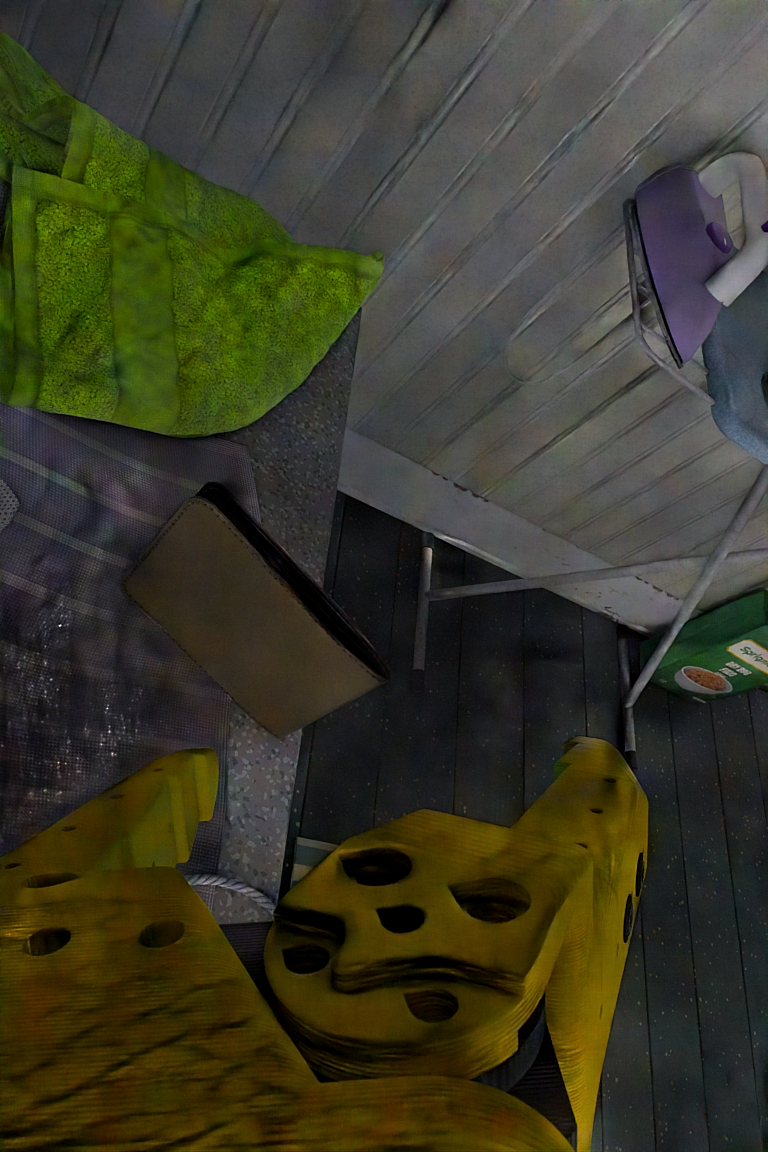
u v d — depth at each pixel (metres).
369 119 1.124
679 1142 1.620
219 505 0.349
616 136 1.114
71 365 0.424
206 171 1.210
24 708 0.362
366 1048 0.051
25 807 0.347
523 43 1.027
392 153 1.162
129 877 0.068
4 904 0.064
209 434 0.462
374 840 0.070
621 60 1.033
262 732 0.424
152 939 0.060
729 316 1.070
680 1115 1.648
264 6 1.018
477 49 1.038
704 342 1.044
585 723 1.943
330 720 1.548
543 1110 0.054
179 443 0.463
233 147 1.175
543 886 0.062
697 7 0.975
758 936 1.995
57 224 0.435
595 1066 0.080
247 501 0.474
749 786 2.212
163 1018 0.051
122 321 0.449
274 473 0.496
